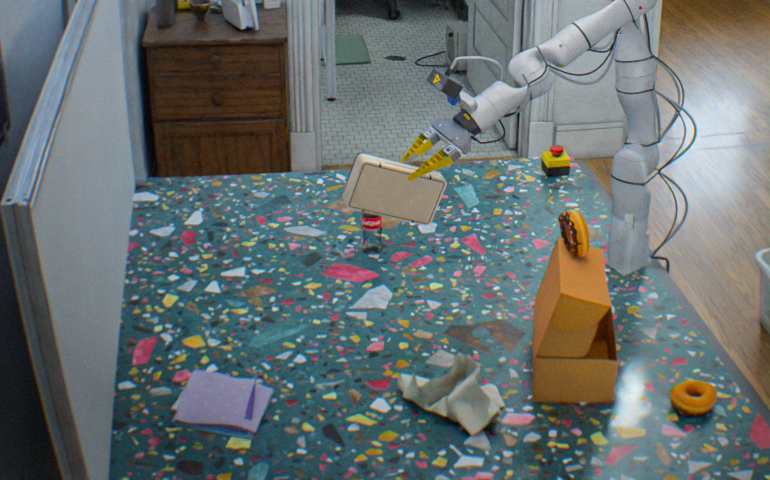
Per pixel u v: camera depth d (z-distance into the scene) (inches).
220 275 101.42
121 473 71.94
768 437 79.13
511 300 99.70
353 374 87.28
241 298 97.71
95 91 89.60
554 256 89.32
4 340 67.46
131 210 112.14
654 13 193.90
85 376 68.39
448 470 75.69
